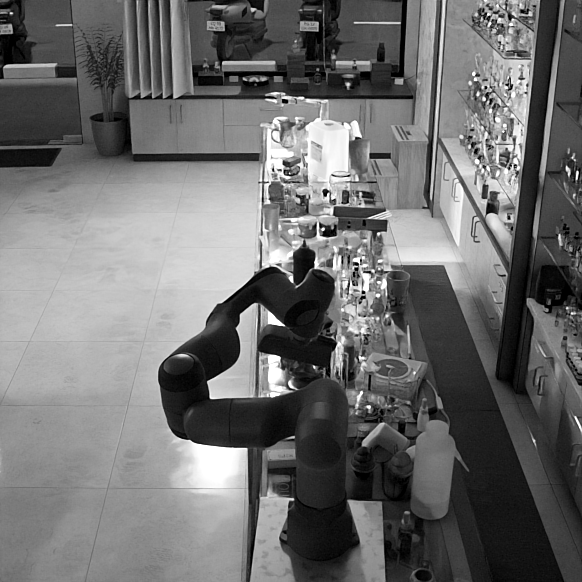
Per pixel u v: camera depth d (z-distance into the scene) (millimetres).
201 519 3532
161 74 6987
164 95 6878
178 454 3905
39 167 7255
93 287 5334
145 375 4473
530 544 3387
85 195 6684
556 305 4012
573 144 3770
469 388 4358
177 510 3579
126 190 6773
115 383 4407
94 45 7425
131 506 3598
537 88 3796
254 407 1976
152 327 4905
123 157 7462
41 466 3822
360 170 4459
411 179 6331
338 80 7310
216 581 3233
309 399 1990
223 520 3527
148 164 7301
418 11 7324
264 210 3809
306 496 2032
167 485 3717
